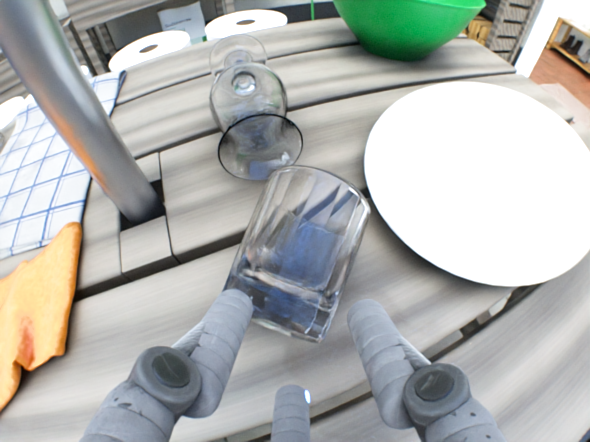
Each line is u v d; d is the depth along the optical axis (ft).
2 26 0.260
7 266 0.694
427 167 0.827
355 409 0.513
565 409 0.441
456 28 0.978
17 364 0.469
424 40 1.044
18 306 0.559
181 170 0.879
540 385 0.488
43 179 0.878
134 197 0.711
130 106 1.118
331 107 1.034
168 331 0.608
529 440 0.422
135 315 0.626
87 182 0.858
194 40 4.651
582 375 0.477
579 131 1.017
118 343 0.587
